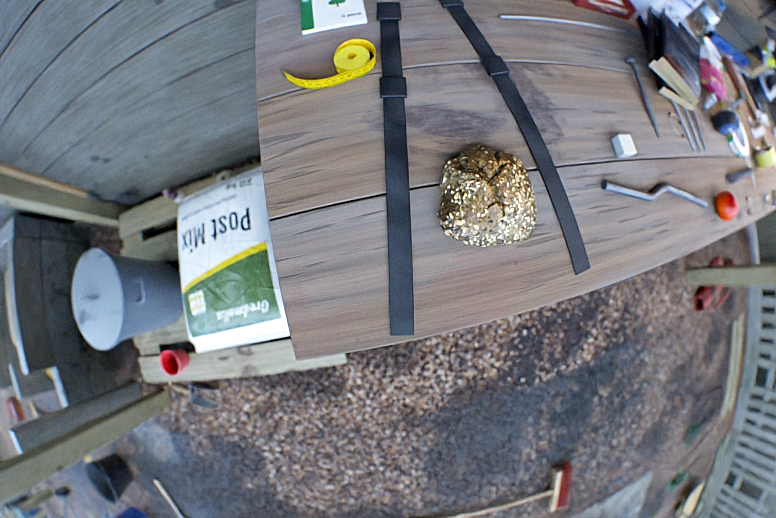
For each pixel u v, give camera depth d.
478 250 0.320
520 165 0.294
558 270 0.319
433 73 0.331
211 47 0.504
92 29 0.267
